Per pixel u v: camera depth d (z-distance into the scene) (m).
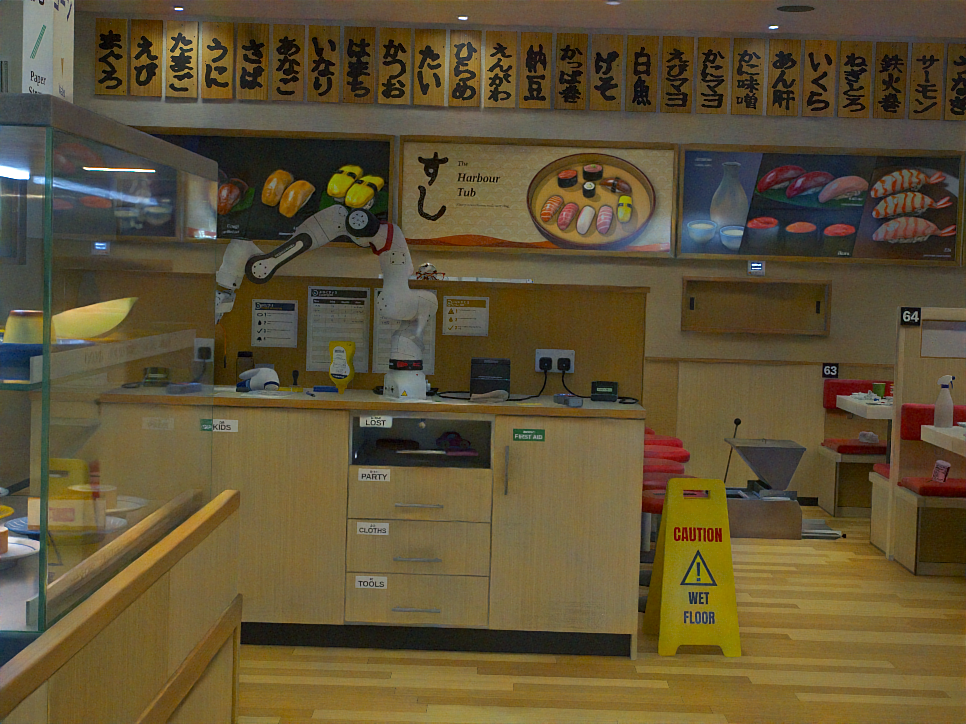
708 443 9.453
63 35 2.112
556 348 5.943
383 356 5.944
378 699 4.899
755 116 9.358
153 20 9.328
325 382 5.955
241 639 5.550
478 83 9.338
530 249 9.377
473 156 9.368
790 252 9.390
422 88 9.341
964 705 5.058
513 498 5.447
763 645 5.793
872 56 9.334
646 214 9.382
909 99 9.338
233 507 2.291
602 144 9.338
